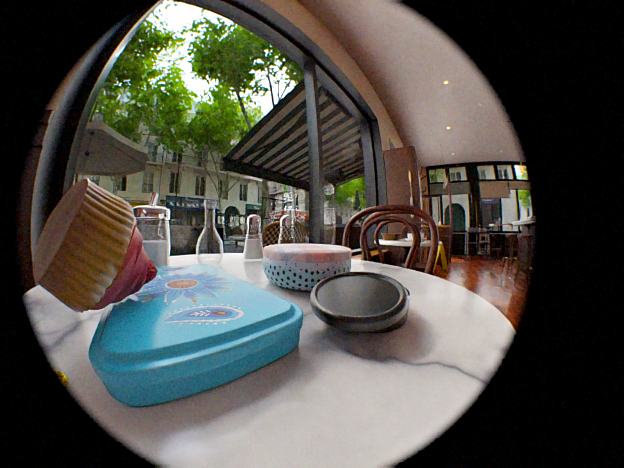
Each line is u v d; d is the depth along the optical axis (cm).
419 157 450.1
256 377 6.8
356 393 5.4
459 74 118.2
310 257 17.9
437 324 9.3
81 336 6.3
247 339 6.9
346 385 6.0
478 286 162.5
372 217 90.5
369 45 142.7
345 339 9.8
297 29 93.8
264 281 23.5
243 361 6.7
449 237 320.5
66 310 8.1
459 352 5.7
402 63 154.8
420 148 394.0
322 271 17.8
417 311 12.0
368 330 8.3
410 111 258.4
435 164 472.0
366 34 126.1
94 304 5.1
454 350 6.0
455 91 157.6
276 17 82.0
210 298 10.5
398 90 213.5
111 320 5.9
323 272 17.8
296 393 5.8
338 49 141.8
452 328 8.2
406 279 21.7
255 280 23.9
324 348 9.0
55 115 20.2
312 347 9.2
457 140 296.0
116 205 6.5
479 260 329.4
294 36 101.7
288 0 85.8
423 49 113.4
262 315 8.6
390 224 209.8
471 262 321.3
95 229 5.0
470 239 425.1
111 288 6.0
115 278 5.7
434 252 52.5
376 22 102.4
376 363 7.1
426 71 150.0
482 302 9.9
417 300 14.2
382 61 164.0
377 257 182.8
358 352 8.3
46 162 23.7
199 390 5.3
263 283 22.5
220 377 5.9
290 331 8.3
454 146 327.7
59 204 5.3
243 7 70.3
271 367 7.6
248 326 7.5
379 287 11.5
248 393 5.8
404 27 92.7
